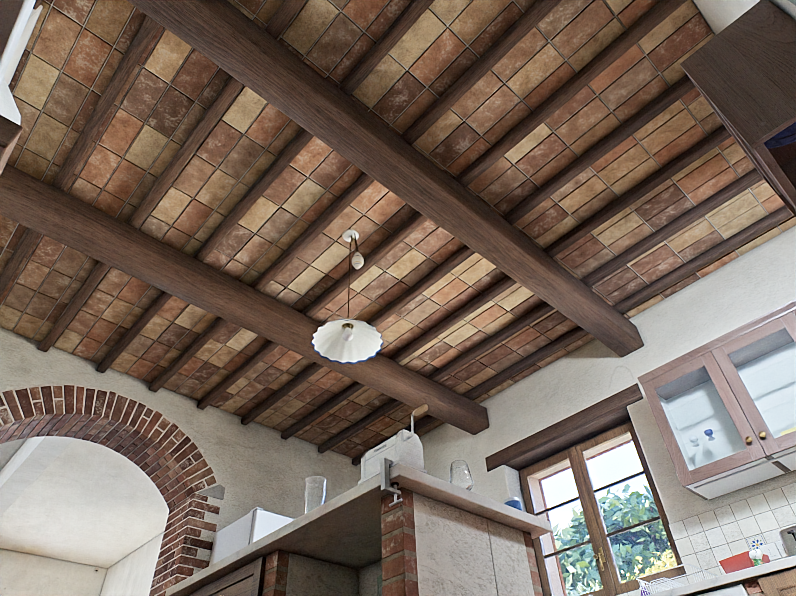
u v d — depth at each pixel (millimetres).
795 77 1354
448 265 3951
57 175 3288
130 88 2995
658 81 3076
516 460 4820
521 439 4854
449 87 3054
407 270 4065
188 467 4793
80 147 3159
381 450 1871
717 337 3958
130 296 4152
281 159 3268
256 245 3833
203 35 2531
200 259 3820
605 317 4098
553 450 4710
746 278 3992
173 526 4721
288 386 4984
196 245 3813
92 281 3929
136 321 4324
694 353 3657
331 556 2238
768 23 1488
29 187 3206
